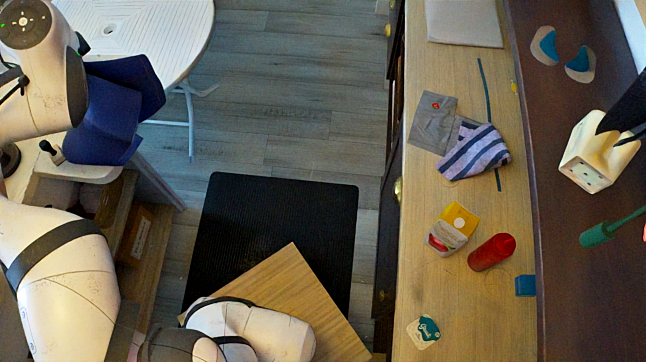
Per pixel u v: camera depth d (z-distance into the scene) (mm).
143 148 2124
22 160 895
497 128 1125
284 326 713
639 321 485
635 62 672
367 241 1917
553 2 725
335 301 1803
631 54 677
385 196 1707
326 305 1091
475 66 1214
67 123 481
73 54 475
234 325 691
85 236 394
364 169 2065
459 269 968
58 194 1009
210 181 2042
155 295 1726
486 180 1061
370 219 1960
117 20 1553
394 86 1922
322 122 2176
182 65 1446
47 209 397
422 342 855
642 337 476
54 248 365
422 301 939
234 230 1937
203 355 408
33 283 348
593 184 544
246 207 1983
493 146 1065
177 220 1962
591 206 555
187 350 399
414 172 1072
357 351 1042
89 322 355
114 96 816
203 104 2230
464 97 1167
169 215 1859
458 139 1104
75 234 385
